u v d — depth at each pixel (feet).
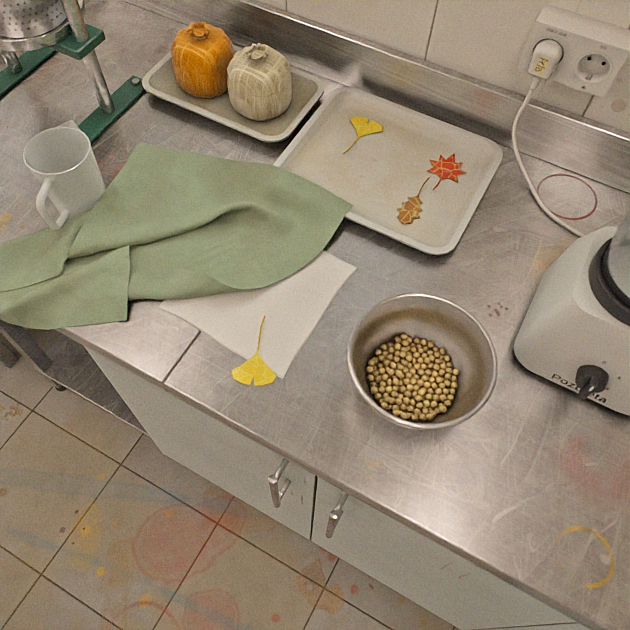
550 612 2.499
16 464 4.994
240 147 3.069
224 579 4.573
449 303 2.288
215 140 3.091
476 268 2.709
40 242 2.712
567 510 2.173
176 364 2.454
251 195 2.899
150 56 3.421
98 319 2.536
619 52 2.375
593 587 2.045
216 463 3.795
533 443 2.299
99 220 2.731
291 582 4.569
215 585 4.551
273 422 2.326
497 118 2.988
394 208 2.862
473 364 2.308
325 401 2.373
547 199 2.922
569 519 2.158
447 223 2.818
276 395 2.383
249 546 4.696
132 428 5.166
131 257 2.696
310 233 2.784
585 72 2.553
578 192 2.948
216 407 2.354
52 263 2.619
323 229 2.765
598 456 2.277
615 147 2.788
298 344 2.498
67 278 2.564
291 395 2.384
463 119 3.096
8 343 5.563
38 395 5.307
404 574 3.534
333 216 2.768
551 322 2.172
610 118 2.754
